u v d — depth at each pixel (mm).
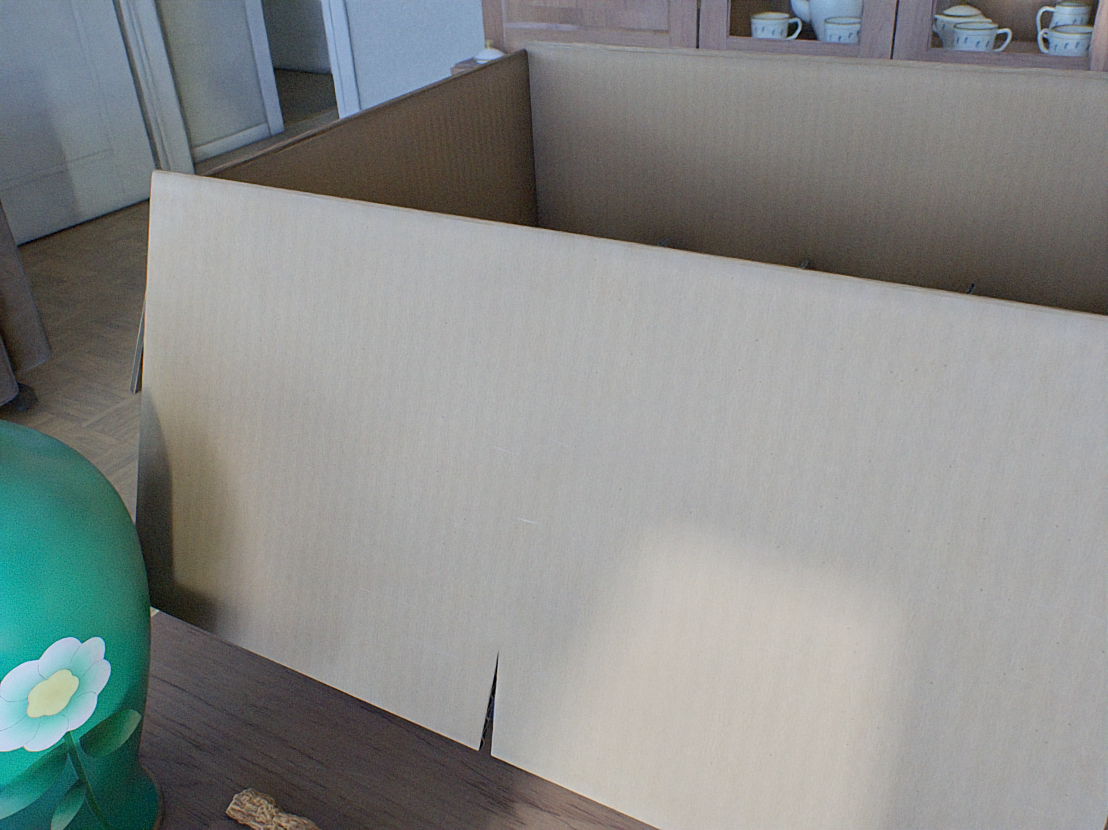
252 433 471
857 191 667
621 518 382
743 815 373
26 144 3377
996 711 325
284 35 5600
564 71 732
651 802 391
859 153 654
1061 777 318
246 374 468
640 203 753
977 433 318
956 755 333
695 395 362
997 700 325
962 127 615
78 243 3447
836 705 351
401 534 434
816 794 358
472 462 412
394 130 628
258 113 4439
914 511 330
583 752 403
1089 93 573
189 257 477
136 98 3667
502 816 511
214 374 478
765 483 353
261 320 460
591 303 378
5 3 3209
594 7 2192
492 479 408
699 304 358
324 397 447
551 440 392
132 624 431
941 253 658
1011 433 313
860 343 333
